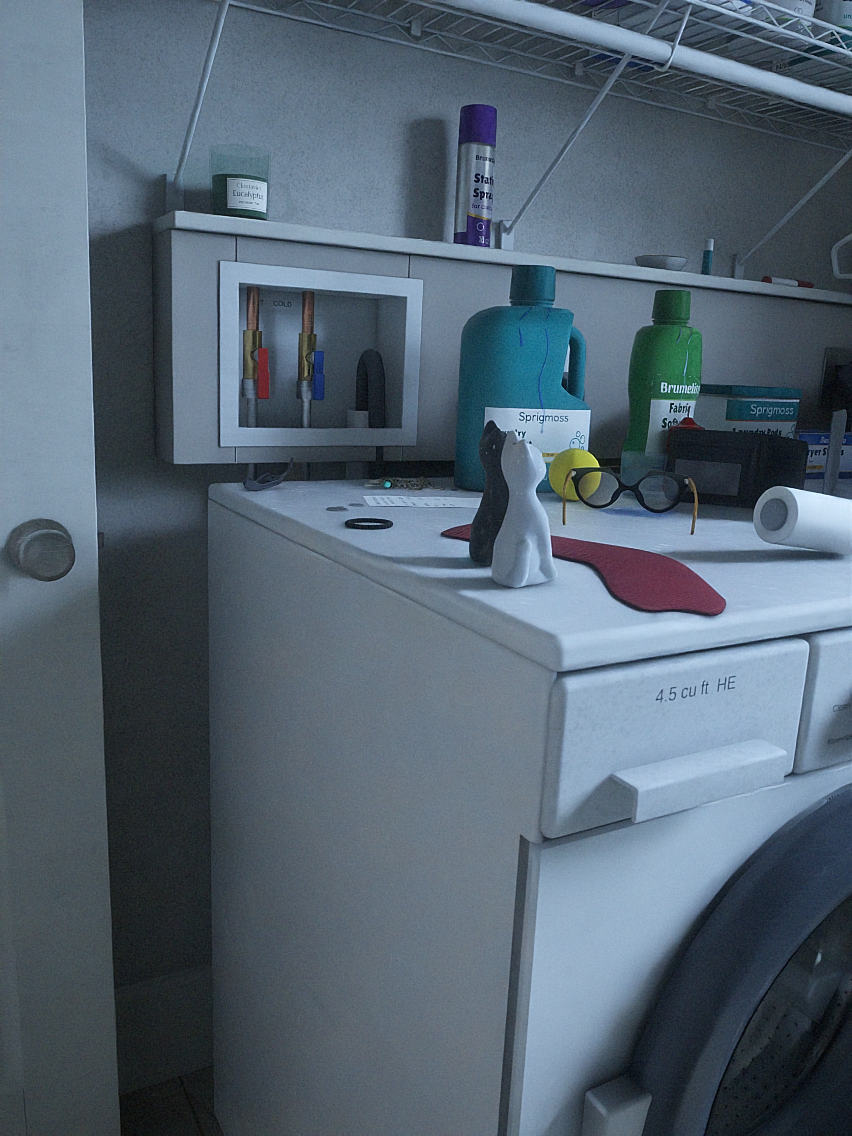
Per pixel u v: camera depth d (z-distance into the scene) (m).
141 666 1.316
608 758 0.595
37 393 0.974
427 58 1.336
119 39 1.133
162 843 1.389
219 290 1.159
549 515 1.031
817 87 1.290
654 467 1.180
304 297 1.265
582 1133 0.660
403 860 0.757
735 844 0.689
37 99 0.916
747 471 1.155
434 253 1.282
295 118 1.261
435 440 1.361
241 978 1.195
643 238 1.599
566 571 0.746
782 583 0.738
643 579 0.709
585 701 0.574
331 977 0.916
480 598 0.647
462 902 0.676
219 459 1.206
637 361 1.263
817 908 0.677
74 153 0.943
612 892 0.632
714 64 1.189
